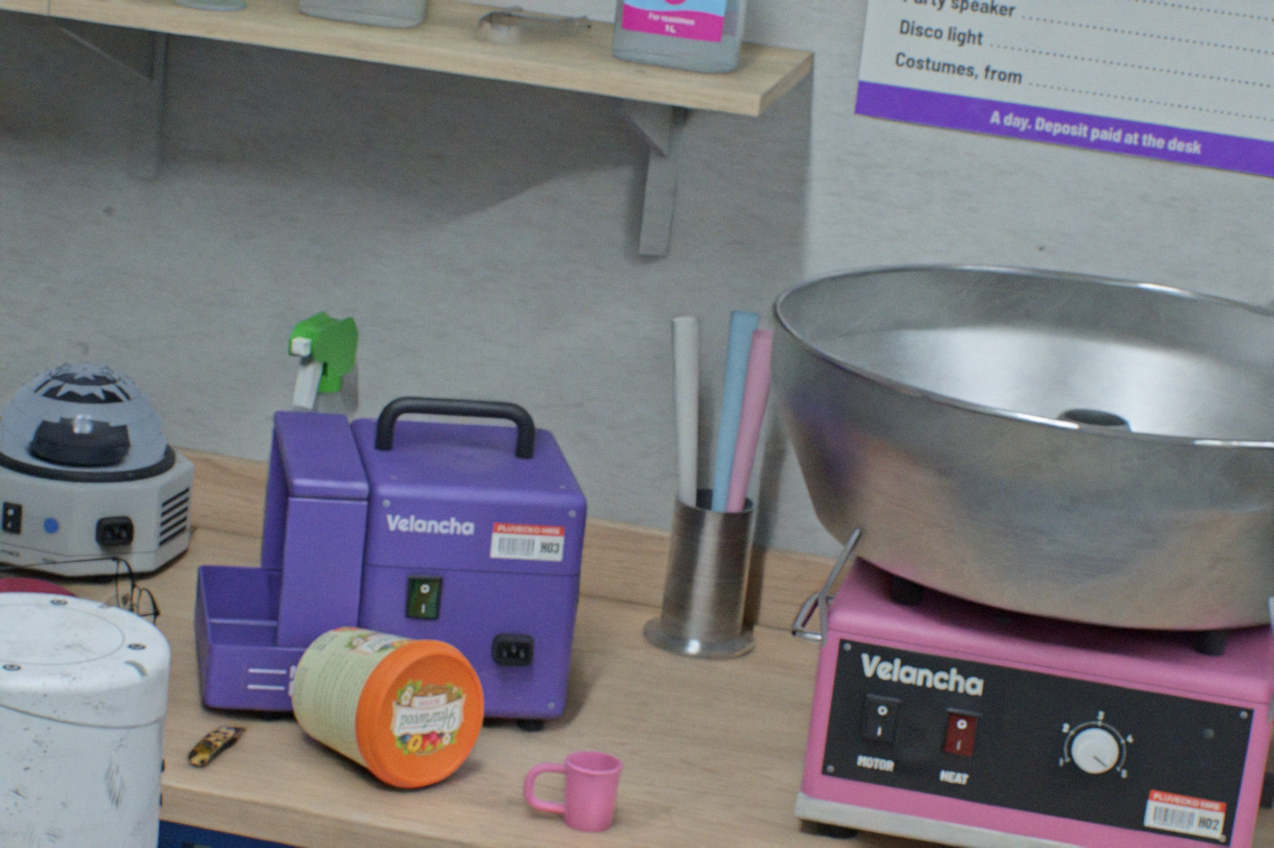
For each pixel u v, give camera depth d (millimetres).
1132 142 2842
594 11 2919
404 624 2623
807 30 2882
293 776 2533
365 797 2509
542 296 2993
